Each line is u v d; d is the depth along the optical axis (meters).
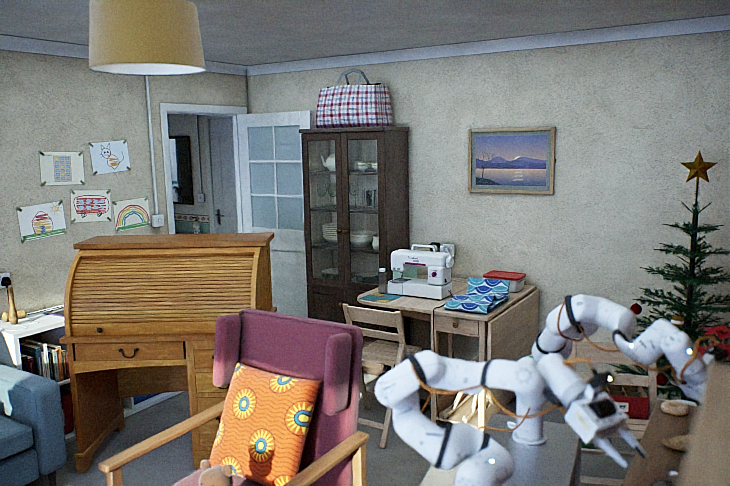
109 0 1.992
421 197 4.725
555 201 4.202
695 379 1.700
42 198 3.969
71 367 3.374
